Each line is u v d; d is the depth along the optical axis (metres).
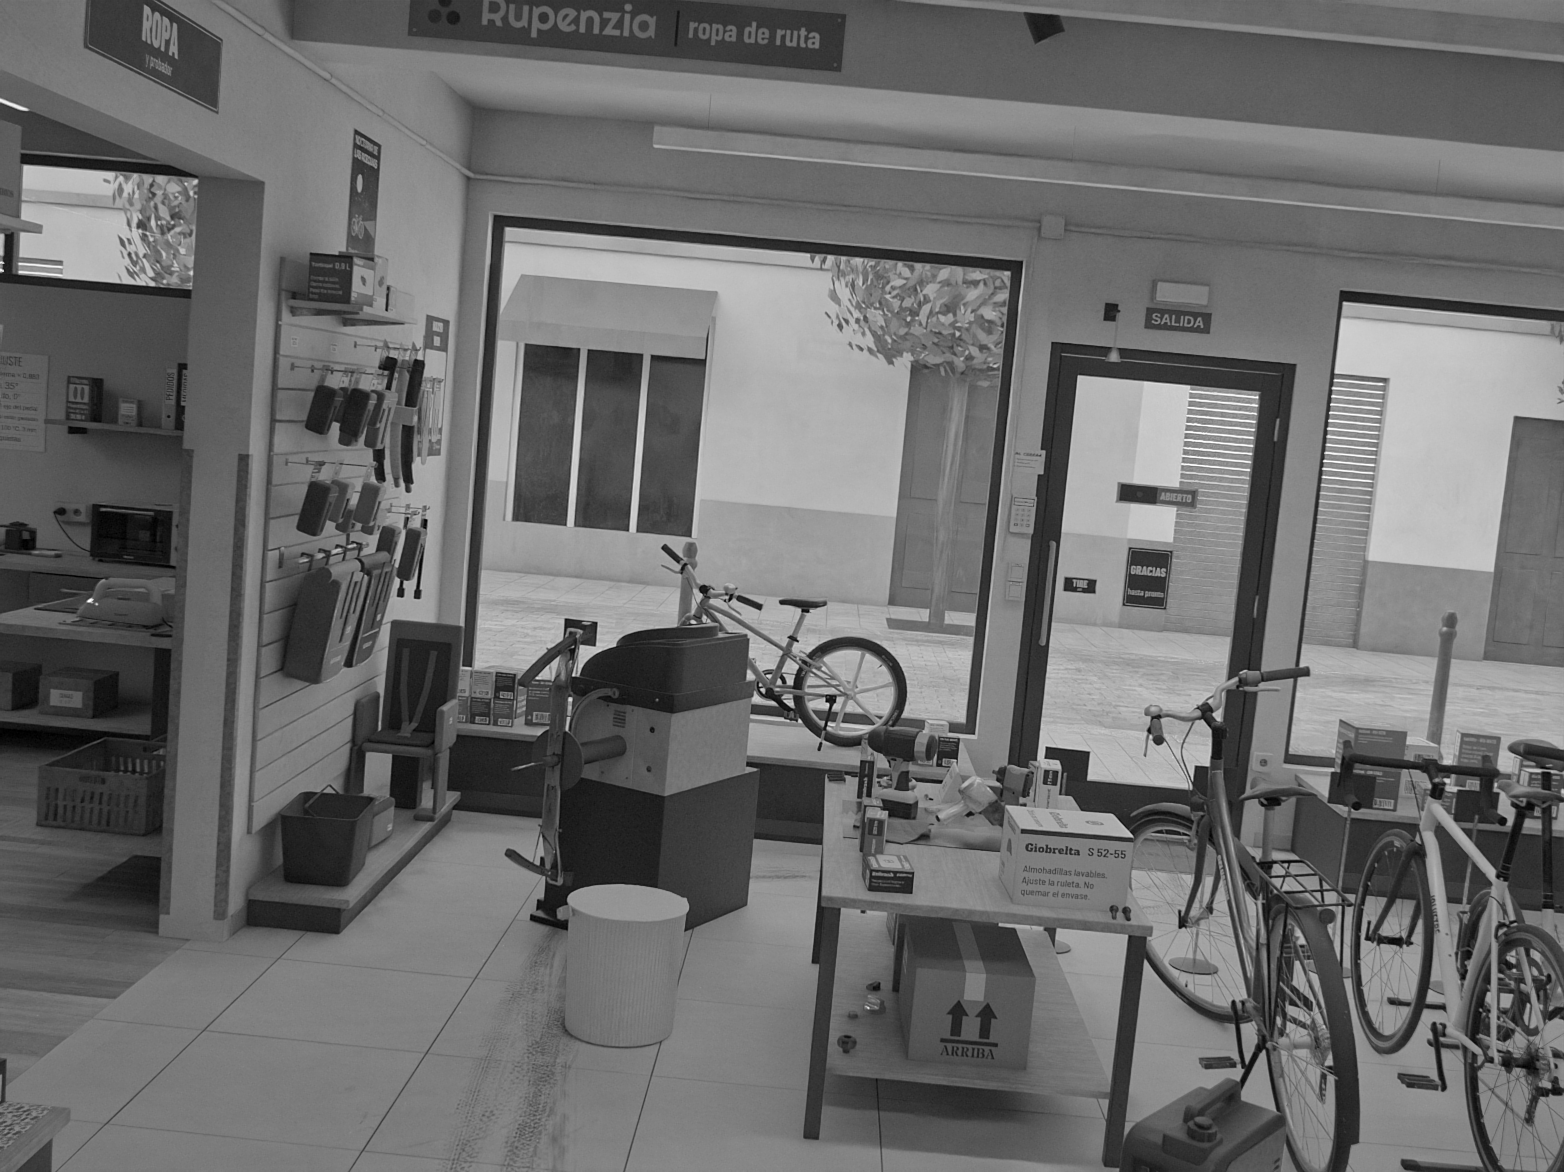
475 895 5.797
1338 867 6.881
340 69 5.432
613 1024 4.520
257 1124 3.861
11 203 2.895
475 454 7.582
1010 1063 4.151
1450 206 6.139
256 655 5.151
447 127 6.908
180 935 5.075
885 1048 4.217
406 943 5.225
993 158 6.166
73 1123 3.772
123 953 4.897
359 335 5.873
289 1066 4.206
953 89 4.911
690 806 5.519
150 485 7.563
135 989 4.625
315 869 5.332
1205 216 7.321
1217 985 5.535
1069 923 3.977
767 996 5.048
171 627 5.291
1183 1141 3.366
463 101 7.140
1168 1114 3.530
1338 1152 3.736
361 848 5.490
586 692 5.502
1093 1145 4.169
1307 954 4.585
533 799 6.932
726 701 5.634
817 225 7.370
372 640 5.871
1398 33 3.722
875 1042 4.252
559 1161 3.817
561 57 4.931
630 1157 3.873
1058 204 7.333
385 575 5.774
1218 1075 4.720
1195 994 5.242
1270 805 4.216
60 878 5.547
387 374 5.585
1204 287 7.301
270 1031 4.420
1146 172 6.156
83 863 5.737
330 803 5.622
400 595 6.527
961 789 4.762
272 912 5.246
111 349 7.507
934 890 4.108
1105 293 7.366
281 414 5.124
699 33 4.909
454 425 7.500
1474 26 3.716
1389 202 6.143
